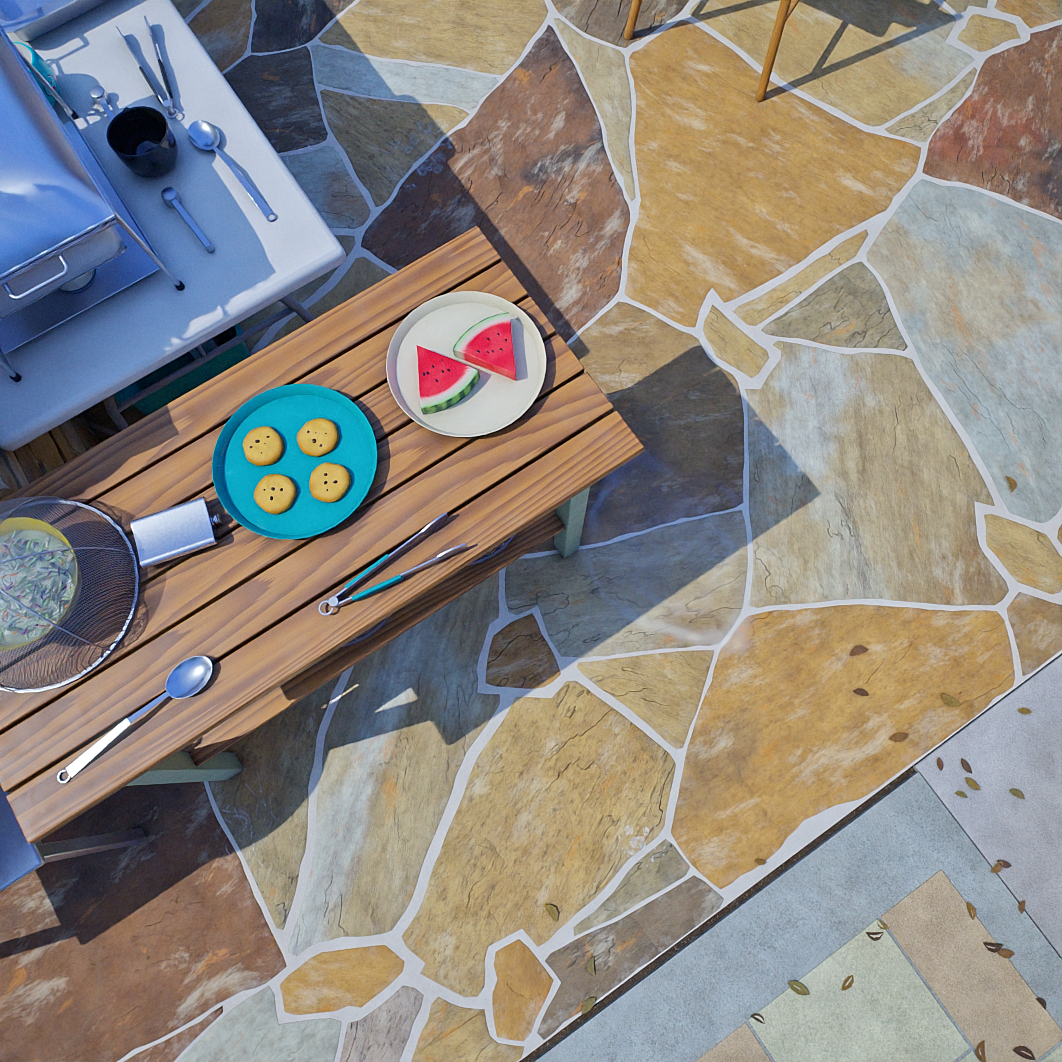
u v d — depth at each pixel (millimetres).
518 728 2139
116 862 2061
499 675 2176
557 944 2004
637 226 2536
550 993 1976
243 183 1698
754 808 2081
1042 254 2496
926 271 2484
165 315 1637
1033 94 2652
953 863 2040
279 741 2136
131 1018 1968
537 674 2175
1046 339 2420
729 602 2221
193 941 2011
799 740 2124
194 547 1417
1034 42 2707
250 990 1984
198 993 1981
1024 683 2159
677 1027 1950
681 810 2081
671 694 2158
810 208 2547
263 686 1382
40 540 1383
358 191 2579
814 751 2117
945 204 2546
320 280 2496
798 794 2089
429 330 1549
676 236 2525
